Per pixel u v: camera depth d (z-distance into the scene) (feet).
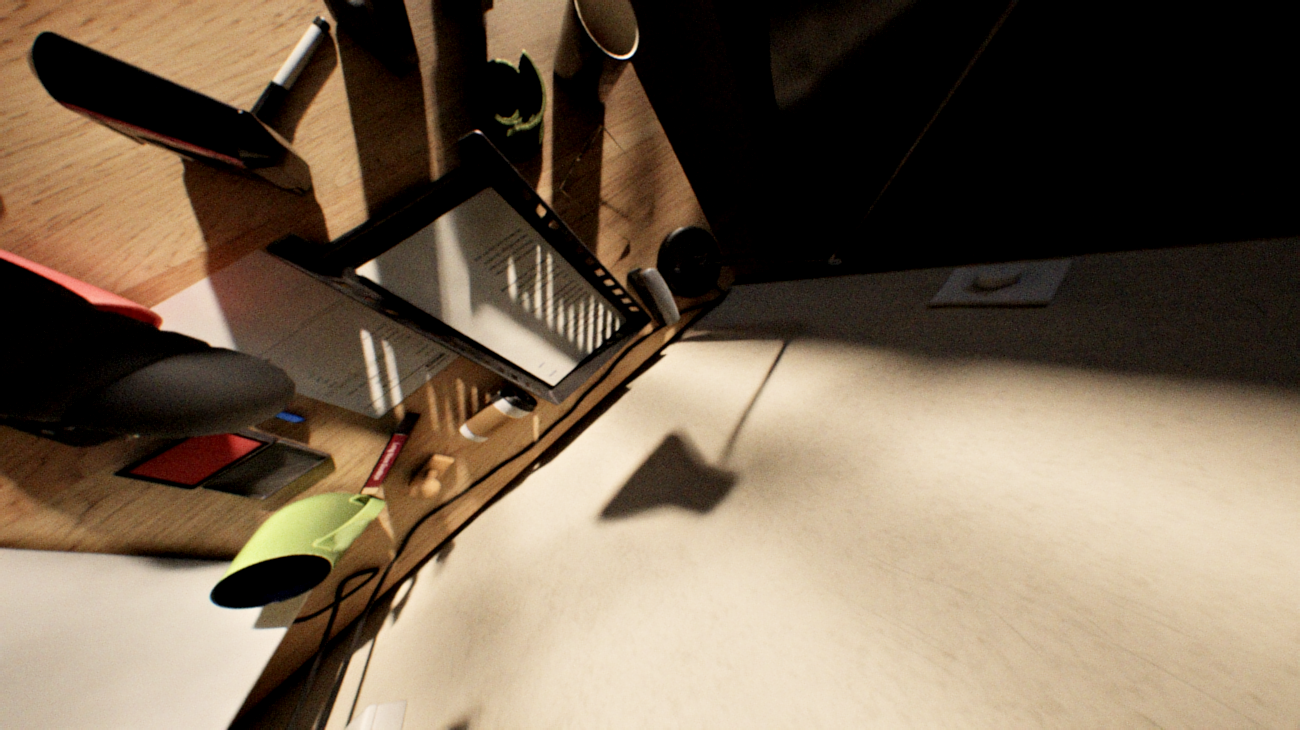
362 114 0.866
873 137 2.976
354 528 0.920
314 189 0.862
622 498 1.121
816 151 3.391
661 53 3.348
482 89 0.892
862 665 0.519
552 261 1.293
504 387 1.379
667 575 0.814
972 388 0.772
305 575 0.961
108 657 0.708
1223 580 0.411
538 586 1.012
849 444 0.828
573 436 1.687
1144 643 0.406
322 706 1.108
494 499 1.609
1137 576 0.447
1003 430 0.670
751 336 1.516
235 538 1.016
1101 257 0.862
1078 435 0.599
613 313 1.560
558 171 1.209
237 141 0.616
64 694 0.638
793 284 1.704
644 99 1.310
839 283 1.467
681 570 0.804
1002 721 0.416
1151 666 0.393
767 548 0.736
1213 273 0.690
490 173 1.072
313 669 1.055
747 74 3.169
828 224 4.494
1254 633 0.375
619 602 0.826
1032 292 0.865
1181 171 2.329
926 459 0.705
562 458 1.567
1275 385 0.518
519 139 1.000
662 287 1.499
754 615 0.649
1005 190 3.018
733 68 3.200
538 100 0.967
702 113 3.811
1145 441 0.546
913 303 1.108
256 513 1.025
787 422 0.994
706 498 0.934
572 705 0.698
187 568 0.926
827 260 1.158
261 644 0.883
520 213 1.171
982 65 2.230
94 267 0.709
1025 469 0.602
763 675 0.572
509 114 0.982
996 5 1.996
